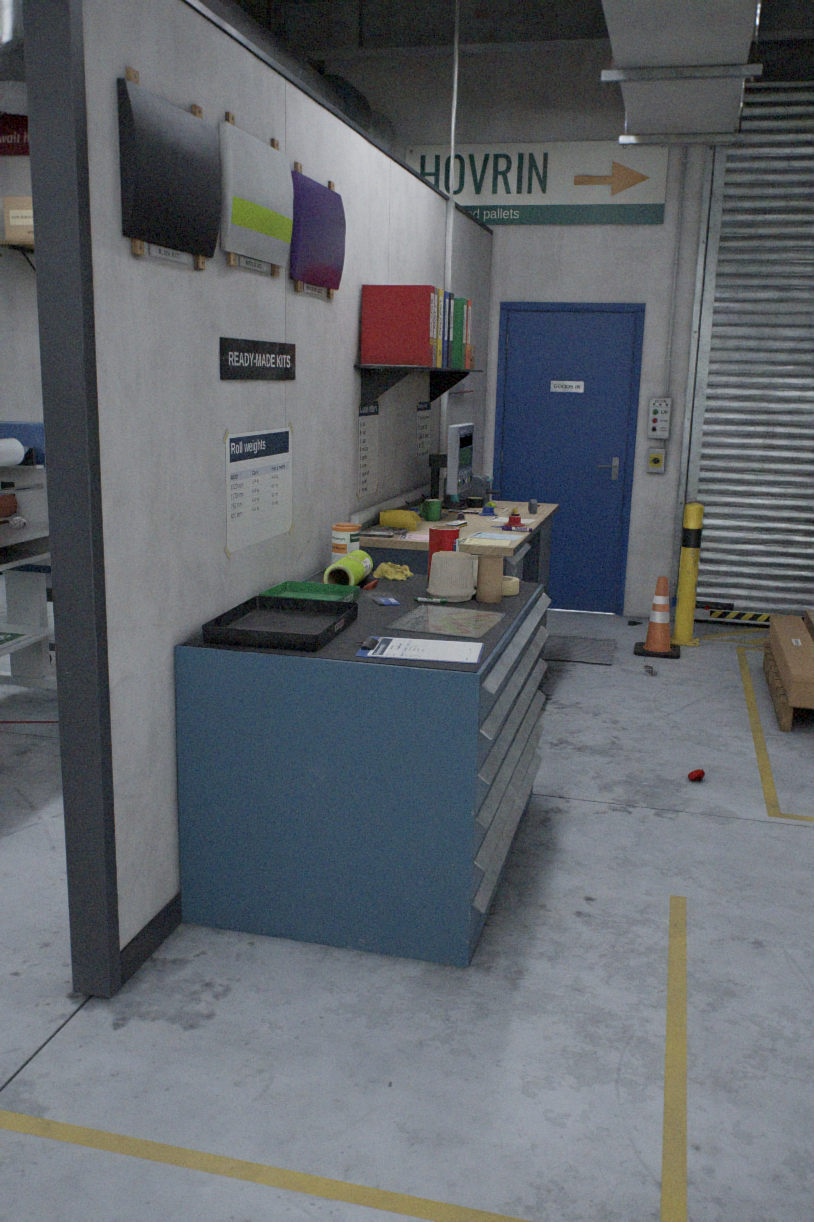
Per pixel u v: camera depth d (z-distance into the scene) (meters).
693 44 3.908
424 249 5.295
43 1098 2.358
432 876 2.891
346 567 3.634
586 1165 2.203
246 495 3.347
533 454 7.254
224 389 3.127
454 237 5.927
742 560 7.017
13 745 4.527
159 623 2.844
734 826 3.905
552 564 7.384
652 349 6.922
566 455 7.202
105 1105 2.341
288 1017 2.678
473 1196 2.111
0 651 4.505
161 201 2.586
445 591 3.575
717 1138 2.292
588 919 3.204
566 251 6.921
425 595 3.681
